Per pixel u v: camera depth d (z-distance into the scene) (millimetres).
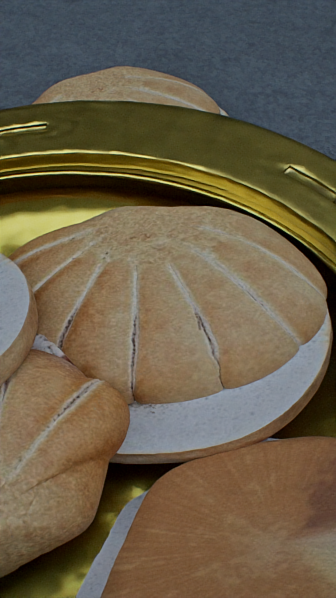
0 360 340
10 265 383
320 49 704
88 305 389
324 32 715
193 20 726
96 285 393
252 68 694
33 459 334
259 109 670
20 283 372
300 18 725
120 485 398
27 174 453
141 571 318
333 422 407
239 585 300
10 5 745
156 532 335
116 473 401
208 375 372
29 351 356
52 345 380
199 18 727
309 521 320
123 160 453
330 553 303
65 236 416
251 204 445
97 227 413
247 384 378
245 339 372
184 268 389
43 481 332
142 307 383
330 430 405
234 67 694
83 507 342
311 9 731
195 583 306
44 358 364
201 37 714
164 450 366
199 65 697
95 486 347
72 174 453
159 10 734
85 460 342
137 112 463
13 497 329
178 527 335
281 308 380
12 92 687
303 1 737
